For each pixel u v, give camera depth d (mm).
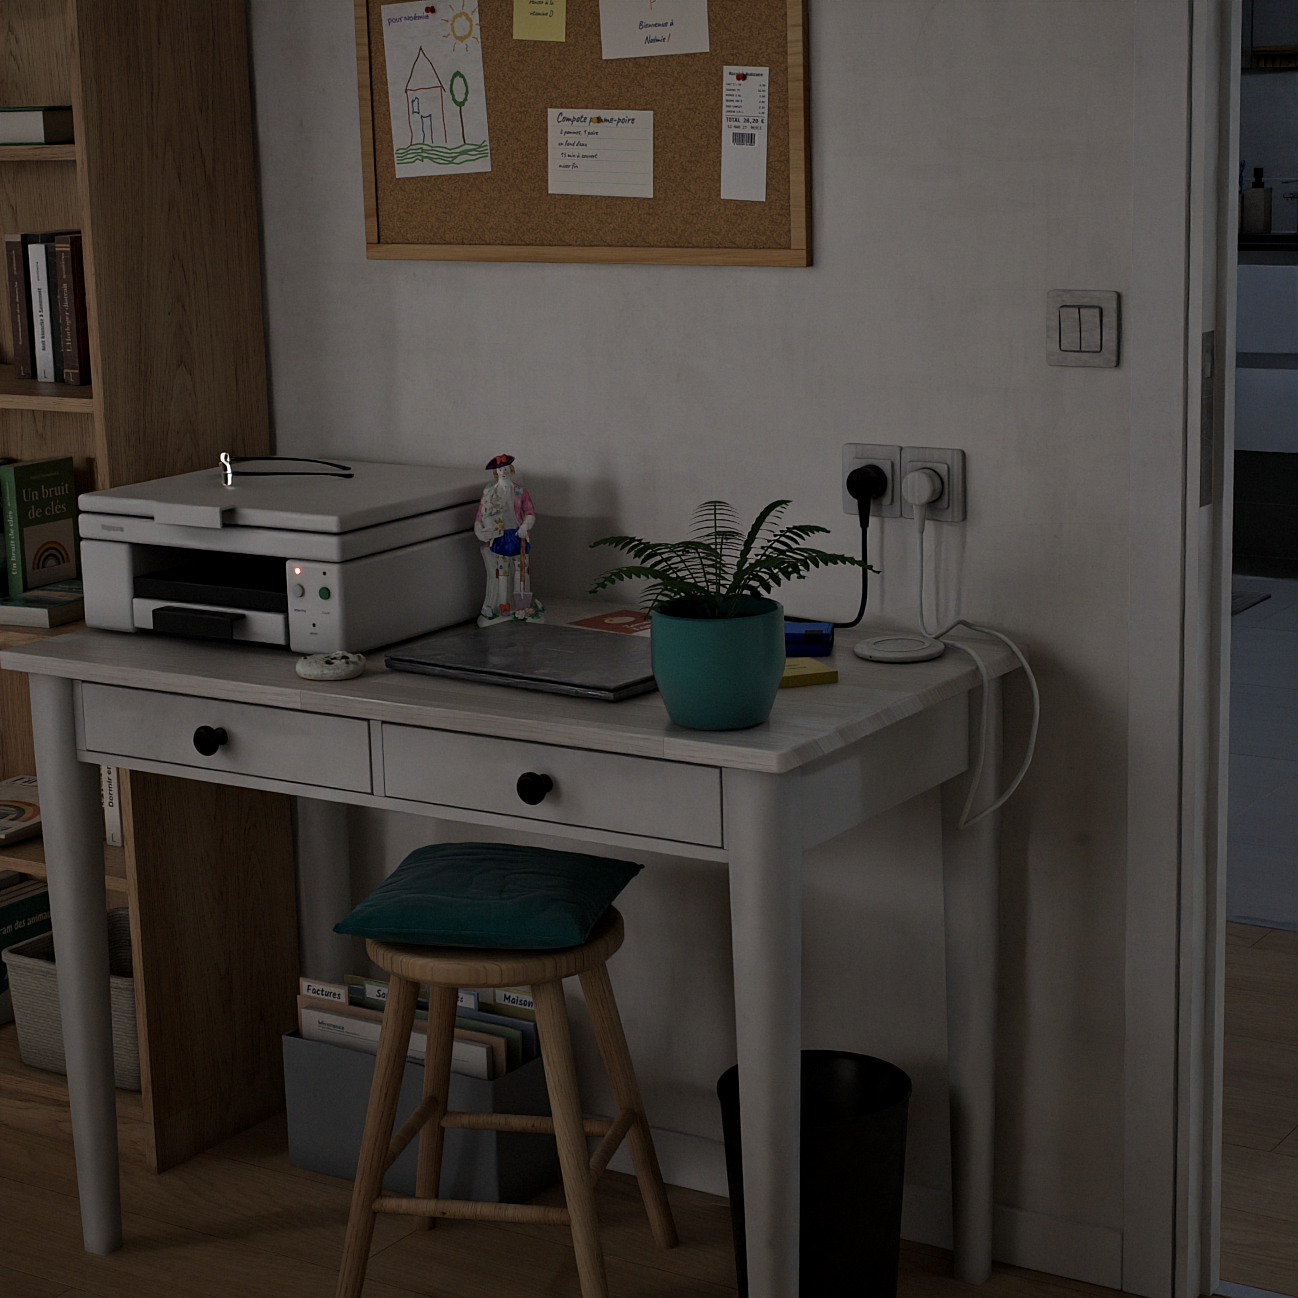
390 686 2870
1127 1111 3041
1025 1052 3114
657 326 3202
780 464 3145
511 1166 3346
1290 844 4824
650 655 2897
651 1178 3201
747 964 2645
